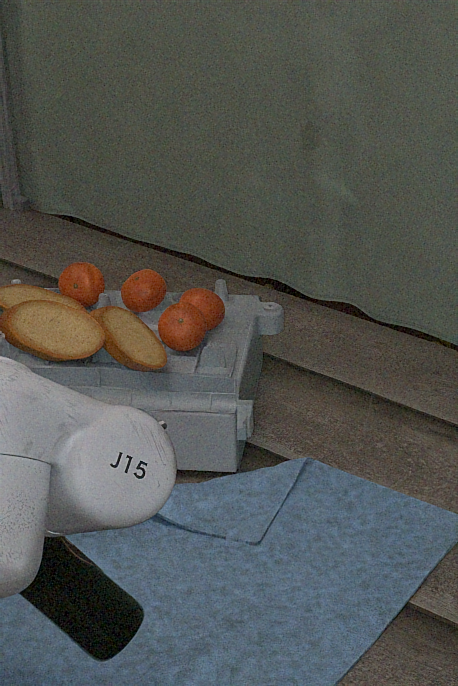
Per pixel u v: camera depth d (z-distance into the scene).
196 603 1.324
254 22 1.685
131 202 1.949
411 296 1.722
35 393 0.820
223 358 1.510
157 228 1.945
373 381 1.646
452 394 1.616
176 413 1.473
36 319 1.536
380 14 1.566
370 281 1.748
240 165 1.793
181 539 1.405
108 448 0.835
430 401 1.606
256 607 1.311
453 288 1.674
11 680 1.246
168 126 1.847
